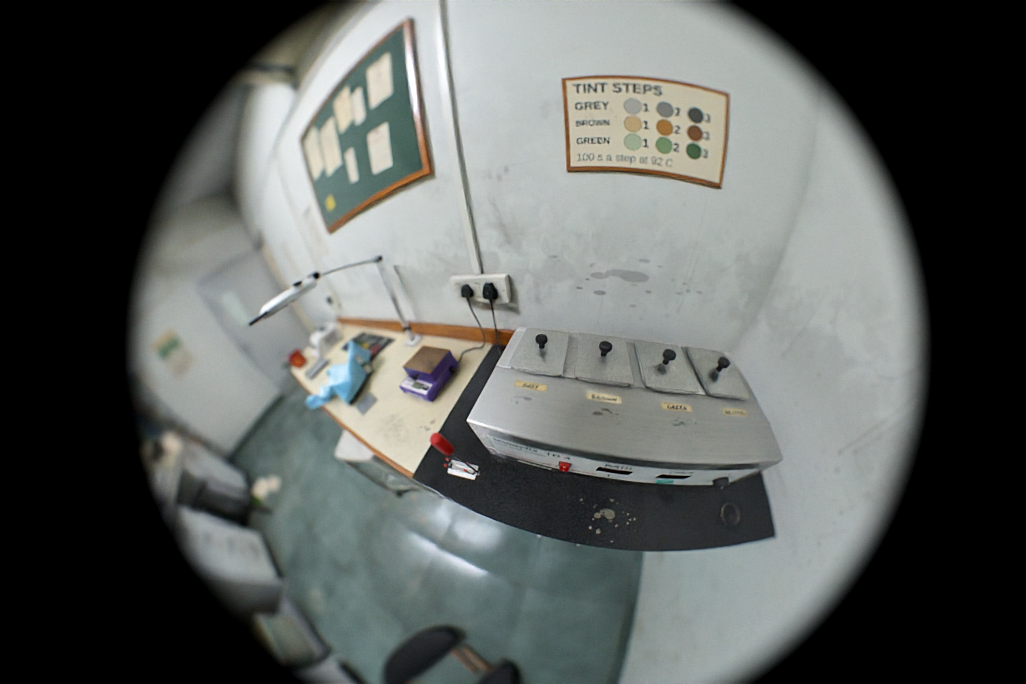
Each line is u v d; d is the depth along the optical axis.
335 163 0.340
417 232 0.506
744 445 0.170
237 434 0.846
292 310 1.679
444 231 0.486
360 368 0.600
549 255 0.460
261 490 0.596
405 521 0.811
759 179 0.156
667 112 0.160
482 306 0.640
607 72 0.140
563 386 0.312
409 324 0.813
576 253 0.436
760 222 0.210
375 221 0.505
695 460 0.181
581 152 0.275
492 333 0.687
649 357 0.330
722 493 0.235
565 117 0.230
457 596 0.506
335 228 0.553
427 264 0.582
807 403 0.157
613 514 0.271
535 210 0.392
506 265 0.513
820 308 0.136
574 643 0.295
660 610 0.253
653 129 0.196
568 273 0.477
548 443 0.240
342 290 0.849
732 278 0.321
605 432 0.240
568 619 0.404
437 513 0.873
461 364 0.648
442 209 0.440
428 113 0.253
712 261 0.323
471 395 0.537
